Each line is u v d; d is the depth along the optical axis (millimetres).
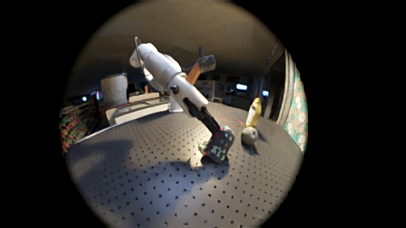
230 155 205
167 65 161
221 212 72
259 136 278
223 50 1779
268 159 147
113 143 228
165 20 674
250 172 135
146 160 190
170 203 98
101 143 209
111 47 892
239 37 835
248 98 4195
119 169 142
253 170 137
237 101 4827
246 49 1180
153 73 176
